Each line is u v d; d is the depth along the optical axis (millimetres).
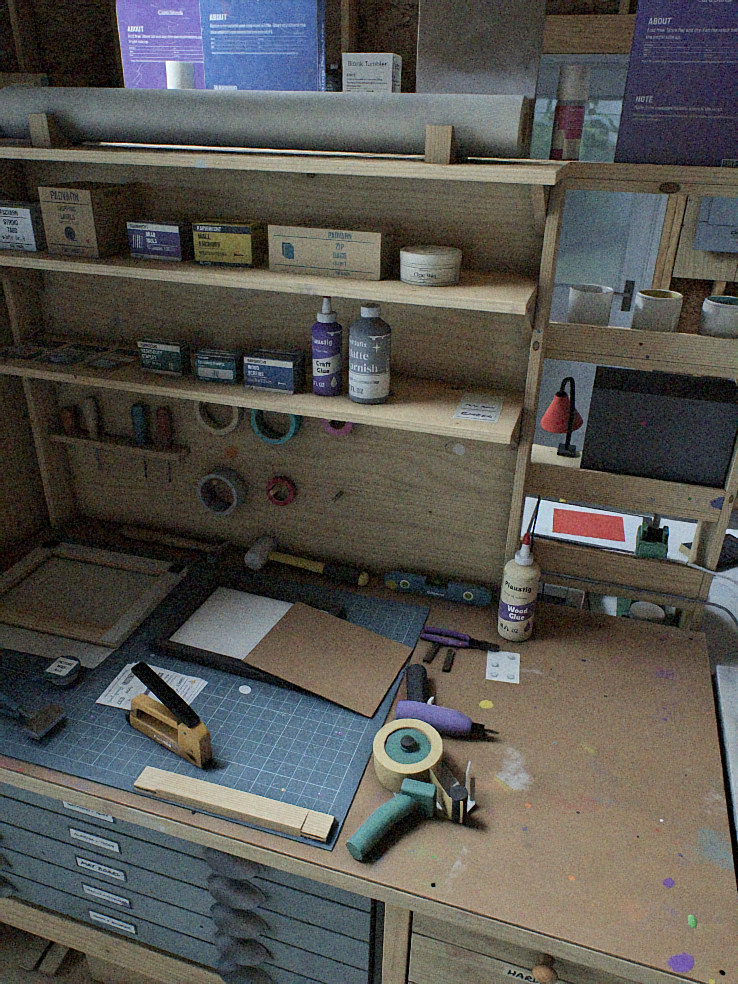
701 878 1027
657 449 1479
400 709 1254
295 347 1498
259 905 1188
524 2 1242
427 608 1559
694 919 974
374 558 1663
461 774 1178
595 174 1277
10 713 1254
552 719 1288
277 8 1362
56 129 1286
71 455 1805
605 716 1296
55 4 3969
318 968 1214
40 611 1523
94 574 1644
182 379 1415
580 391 4014
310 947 1195
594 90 3389
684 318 3689
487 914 975
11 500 1744
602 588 1615
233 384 1396
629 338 1376
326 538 1679
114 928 1362
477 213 1283
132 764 1179
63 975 1654
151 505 1796
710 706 1323
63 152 1235
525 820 1105
